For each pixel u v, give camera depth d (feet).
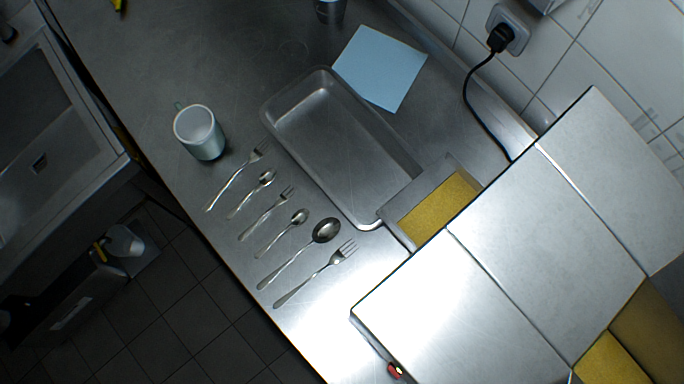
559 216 1.736
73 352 5.545
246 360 5.594
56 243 3.103
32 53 3.470
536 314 1.646
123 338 5.618
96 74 3.333
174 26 3.431
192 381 5.512
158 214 6.022
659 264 1.690
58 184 4.142
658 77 1.909
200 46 3.381
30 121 4.036
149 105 3.262
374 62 3.343
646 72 1.957
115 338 5.614
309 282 2.973
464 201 2.529
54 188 4.132
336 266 2.999
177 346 5.615
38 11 3.447
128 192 3.849
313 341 2.885
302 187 3.120
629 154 1.804
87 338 5.600
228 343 5.641
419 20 3.346
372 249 3.027
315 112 3.241
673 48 1.716
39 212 3.059
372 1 3.466
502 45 2.524
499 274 1.682
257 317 5.725
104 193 3.146
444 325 1.638
